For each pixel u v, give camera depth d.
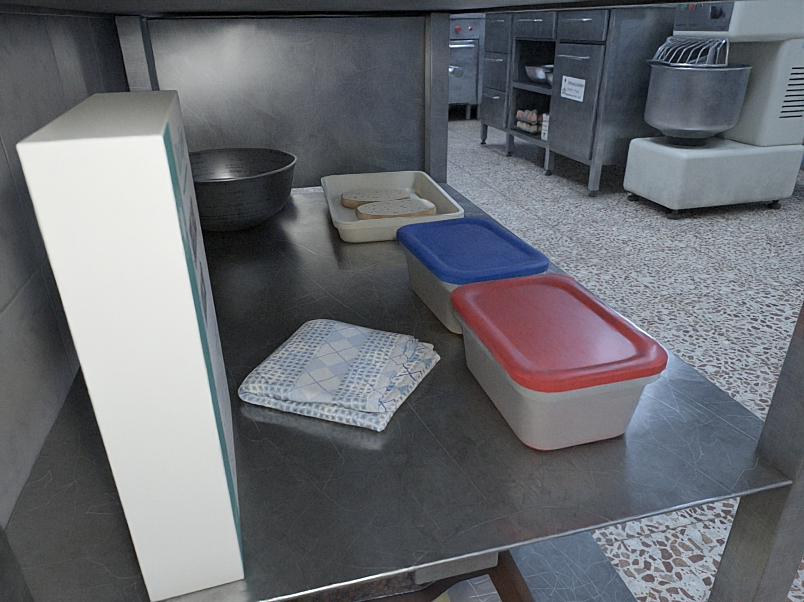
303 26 1.099
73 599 0.351
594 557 0.783
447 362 0.591
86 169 0.242
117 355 0.279
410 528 0.398
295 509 0.415
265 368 0.548
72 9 0.794
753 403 1.361
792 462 0.432
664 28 2.700
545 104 3.799
